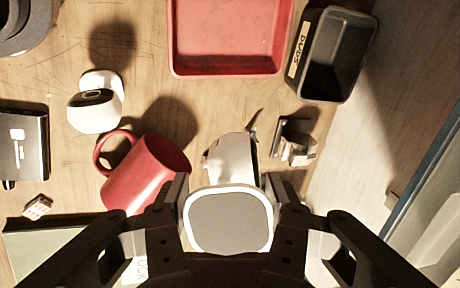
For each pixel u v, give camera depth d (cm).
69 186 37.7
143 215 12.4
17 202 36.6
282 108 41.6
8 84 29.2
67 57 29.6
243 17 32.6
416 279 8.2
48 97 31.1
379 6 37.0
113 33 29.7
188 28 31.4
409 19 32.9
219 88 36.9
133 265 47.1
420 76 31.8
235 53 34.6
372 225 39.0
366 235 10.2
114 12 28.7
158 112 36.0
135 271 48.0
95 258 9.7
